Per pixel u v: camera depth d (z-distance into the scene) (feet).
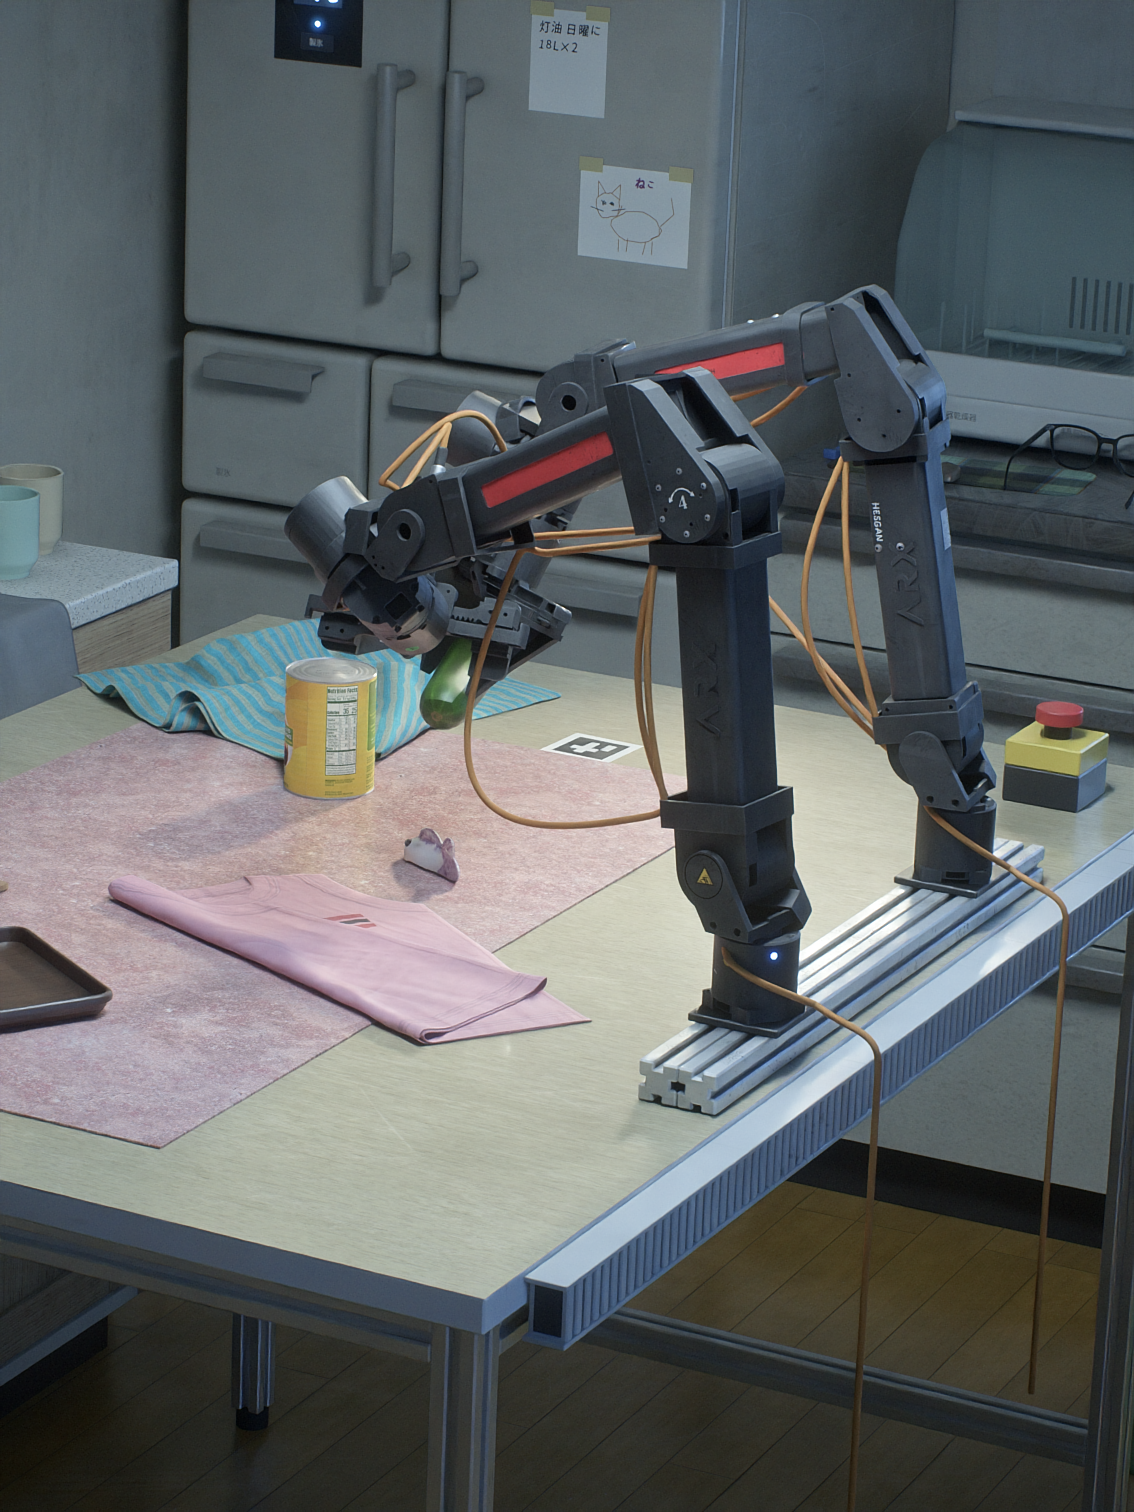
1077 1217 16.413
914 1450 14.719
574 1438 14.708
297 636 13.208
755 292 16.026
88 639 14.000
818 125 16.304
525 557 11.471
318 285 16.339
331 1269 9.199
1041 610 15.657
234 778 12.346
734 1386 15.143
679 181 15.594
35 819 11.925
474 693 10.690
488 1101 10.092
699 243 15.622
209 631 16.915
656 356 11.266
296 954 10.886
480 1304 9.048
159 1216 9.385
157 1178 9.584
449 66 15.897
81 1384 14.962
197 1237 9.338
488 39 15.791
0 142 15.767
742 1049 10.189
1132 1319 13.085
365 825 11.984
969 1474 14.563
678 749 12.800
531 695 13.230
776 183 16.039
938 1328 15.668
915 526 11.131
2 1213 9.565
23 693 13.551
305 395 16.477
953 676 11.243
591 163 15.727
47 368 16.289
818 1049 10.494
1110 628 15.558
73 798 12.115
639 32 15.527
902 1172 16.690
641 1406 14.964
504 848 11.840
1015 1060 16.130
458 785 12.363
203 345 16.619
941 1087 16.289
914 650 11.216
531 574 11.494
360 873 11.593
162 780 12.303
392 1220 9.412
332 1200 9.504
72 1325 14.743
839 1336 15.570
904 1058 10.686
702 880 10.236
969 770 11.388
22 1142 9.750
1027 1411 13.378
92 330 16.528
